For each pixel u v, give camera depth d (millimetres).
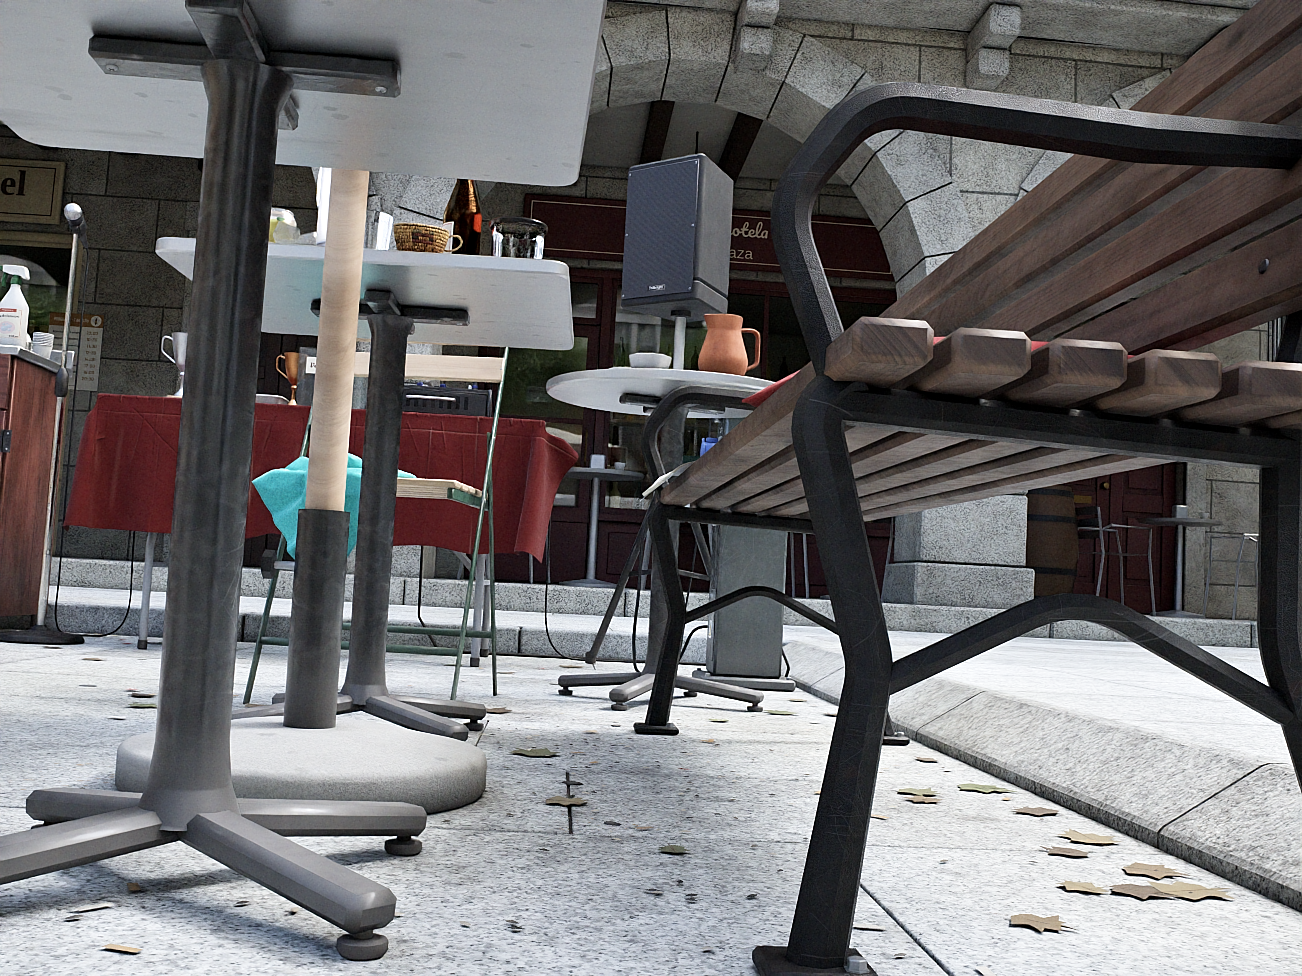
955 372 822
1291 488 908
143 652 3558
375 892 876
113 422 3642
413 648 2429
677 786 1705
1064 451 1138
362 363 2729
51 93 1187
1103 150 926
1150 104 1295
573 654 4375
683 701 2991
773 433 1203
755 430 1220
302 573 1522
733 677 3449
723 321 2890
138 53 1047
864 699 875
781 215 900
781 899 1105
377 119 1220
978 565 7184
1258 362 830
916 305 2127
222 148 1043
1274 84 1016
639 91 7648
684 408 2936
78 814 1098
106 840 951
